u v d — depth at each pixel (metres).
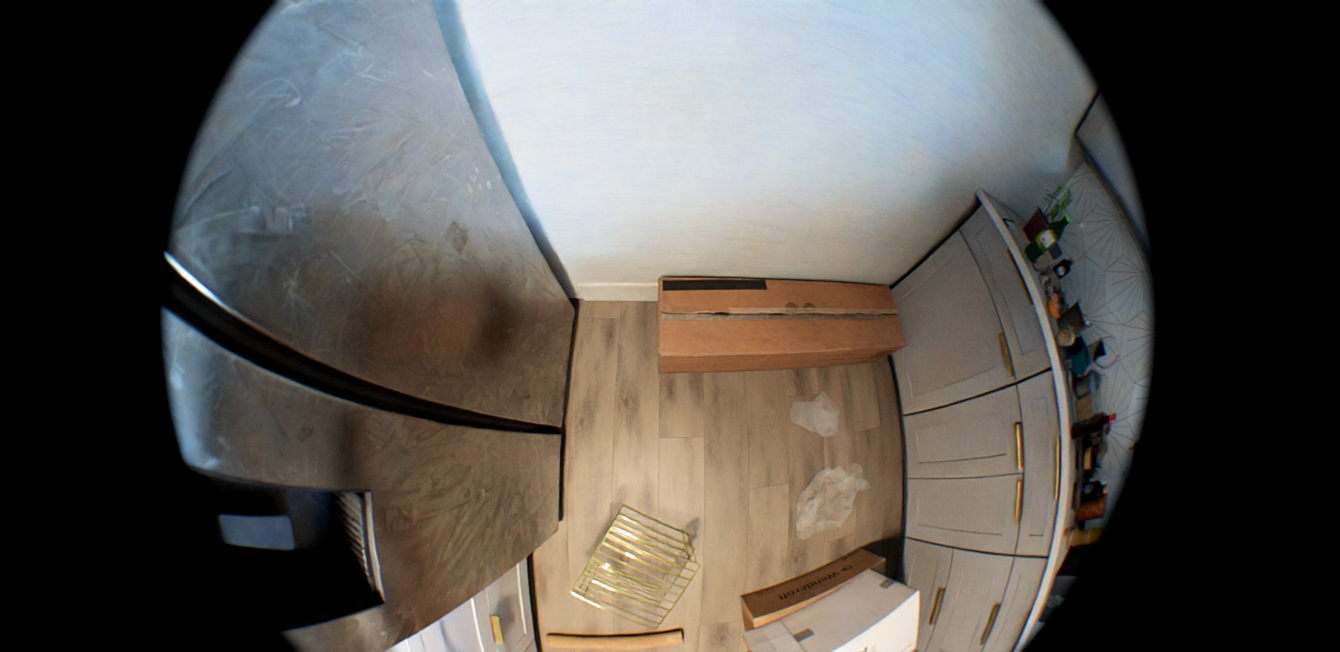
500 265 0.561
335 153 0.128
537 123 0.503
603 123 0.522
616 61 0.388
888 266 0.959
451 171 0.352
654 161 0.625
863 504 0.850
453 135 0.331
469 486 0.387
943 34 0.150
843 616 0.394
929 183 0.533
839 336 0.928
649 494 0.932
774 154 0.580
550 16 0.281
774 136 0.533
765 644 0.409
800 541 0.812
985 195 0.441
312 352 0.134
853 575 0.576
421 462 0.283
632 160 0.622
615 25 0.317
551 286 0.884
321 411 0.135
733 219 0.808
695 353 0.906
